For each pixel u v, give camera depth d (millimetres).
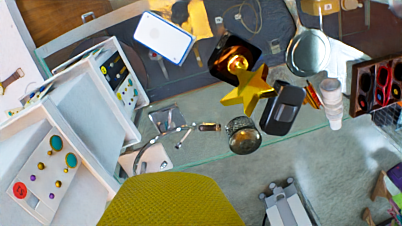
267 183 2221
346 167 2276
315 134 1933
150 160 653
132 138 402
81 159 233
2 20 394
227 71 473
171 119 590
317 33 501
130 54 483
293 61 538
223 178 2099
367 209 2930
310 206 2112
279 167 2109
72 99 268
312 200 2536
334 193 2534
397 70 564
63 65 429
